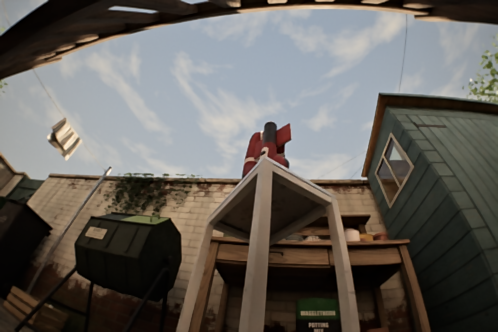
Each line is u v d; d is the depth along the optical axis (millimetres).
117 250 1045
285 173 623
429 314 927
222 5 367
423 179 1177
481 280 618
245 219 844
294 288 1333
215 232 1894
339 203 1986
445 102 1594
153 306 1409
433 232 1038
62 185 2635
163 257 1237
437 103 1616
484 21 218
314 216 726
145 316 1349
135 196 2309
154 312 1374
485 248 663
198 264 714
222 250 1164
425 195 1149
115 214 1410
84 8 172
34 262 1676
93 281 1079
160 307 1403
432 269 996
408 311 1165
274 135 1125
